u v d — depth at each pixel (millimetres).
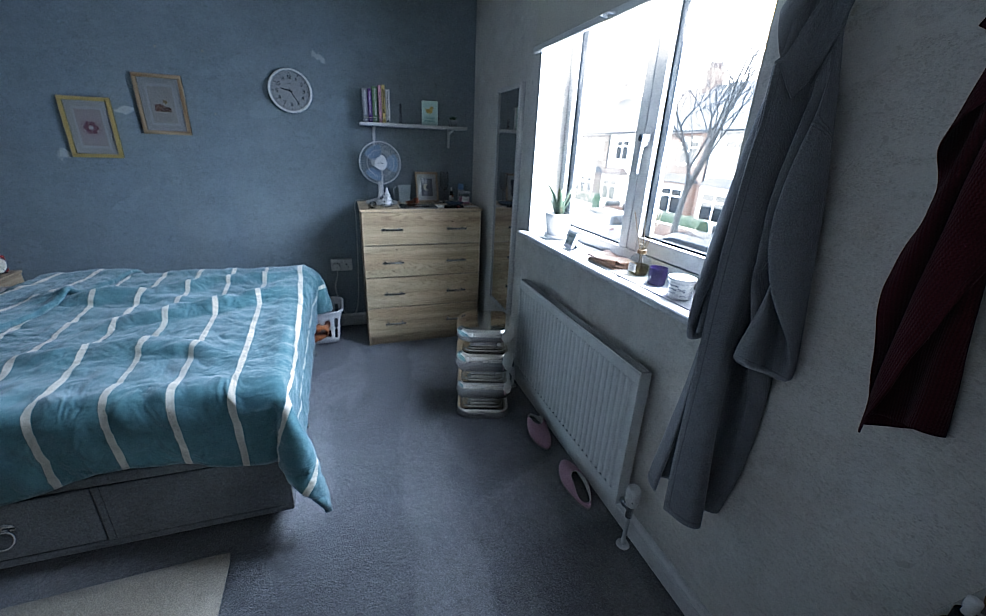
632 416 1366
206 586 1307
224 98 2498
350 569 1387
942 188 615
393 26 2634
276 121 2620
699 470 1007
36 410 1155
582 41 1912
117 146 2406
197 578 1330
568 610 1290
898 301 678
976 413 652
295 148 2704
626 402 1400
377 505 1635
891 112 723
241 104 2534
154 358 1437
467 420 2161
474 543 1495
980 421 648
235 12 2376
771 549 1006
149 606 1246
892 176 729
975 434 654
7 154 2290
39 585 1301
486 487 1742
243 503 1465
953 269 594
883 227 747
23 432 1138
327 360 2694
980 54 618
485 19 2602
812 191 773
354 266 3088
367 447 1943
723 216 893
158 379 1317
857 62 765
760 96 946
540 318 1989
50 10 2149
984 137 571
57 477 1208
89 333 1602
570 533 1549
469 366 2056
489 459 1898
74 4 2168
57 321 1696
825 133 750
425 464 1854
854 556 833
